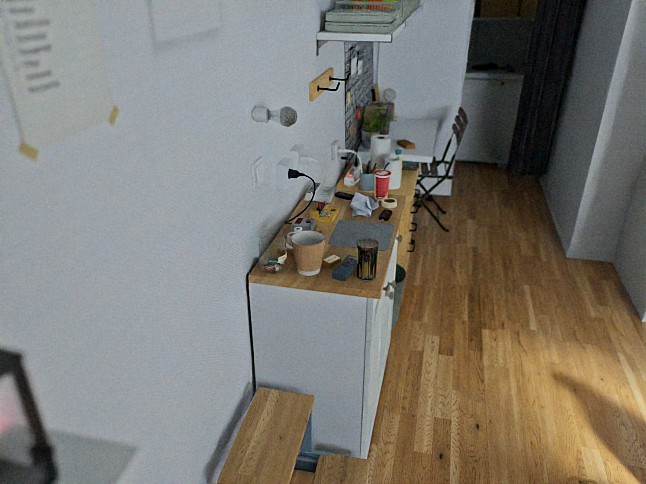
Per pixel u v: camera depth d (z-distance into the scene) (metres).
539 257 3.467
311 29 2.070
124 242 0.981
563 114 4.094
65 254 0.829
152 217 1.067
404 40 3.767
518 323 2.827
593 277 3.246
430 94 3.890
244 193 1.551
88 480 0.574
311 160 1.983
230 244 1.487
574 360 2.566
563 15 3.770
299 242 1.637
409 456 2.062
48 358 0.819
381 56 3.851
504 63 5.182
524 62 4.965
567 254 3.454
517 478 1.978
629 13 2.807
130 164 0.973
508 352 2.615
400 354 2.599
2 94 0.684
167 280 1.155
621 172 3.165
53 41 0.757
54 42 0.759
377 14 2.088
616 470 2.015
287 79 1.838
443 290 3.113
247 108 1.504
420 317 2.873
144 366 1.101
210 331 1.416
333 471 1.721
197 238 1.278
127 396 1.050
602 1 3.363
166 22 1.043
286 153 1.919
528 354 2.603
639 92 2.958
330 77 2.386
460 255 3.490
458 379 2.444
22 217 0.737
